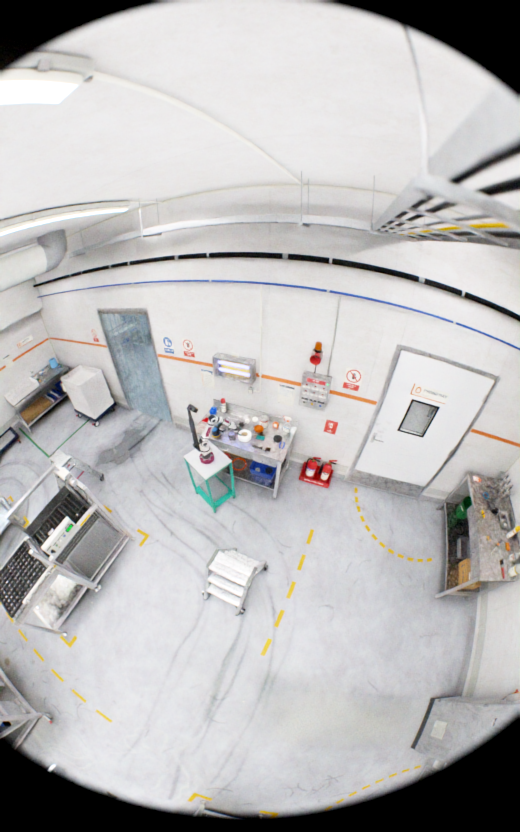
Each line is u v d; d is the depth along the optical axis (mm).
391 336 2006
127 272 2762
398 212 424
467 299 1440
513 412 1666
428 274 1514
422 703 765
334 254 1794
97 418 4331
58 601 1722
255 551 2680
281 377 2837
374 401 2488
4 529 2314
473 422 2006
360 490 3268
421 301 1682
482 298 1304
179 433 4305
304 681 1383
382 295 1826
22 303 3613
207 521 3013
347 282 1901
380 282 1766
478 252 1153
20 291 3463
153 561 2536
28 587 1310
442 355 1847
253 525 2963
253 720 1032
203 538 2820
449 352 1793
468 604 1577
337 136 549
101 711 863
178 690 1297
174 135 561
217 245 2149
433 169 158
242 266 2204
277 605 2134
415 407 4685
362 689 1175
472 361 1705
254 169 1150
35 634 1398
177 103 313
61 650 1362
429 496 2893
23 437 4156
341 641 1704
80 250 2261
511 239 255
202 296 2594
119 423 4526
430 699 764
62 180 672
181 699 1209
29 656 1110
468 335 1604
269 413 3258
